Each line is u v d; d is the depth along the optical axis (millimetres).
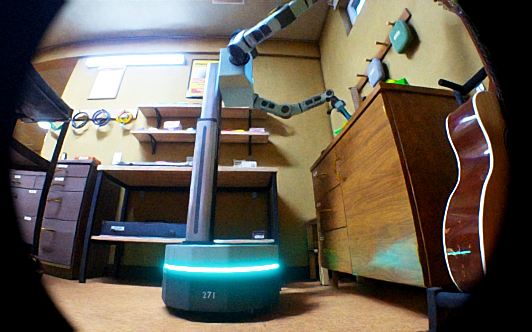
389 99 726
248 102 1387
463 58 769
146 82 2311
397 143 665
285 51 2562
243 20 2388
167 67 2407
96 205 1377
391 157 684
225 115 2161
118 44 2461
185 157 2016
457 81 816
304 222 1869
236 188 1889
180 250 814
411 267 566
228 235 1787
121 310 755
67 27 2213
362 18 1582
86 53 2388
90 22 2226
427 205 591
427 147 665
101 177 1439
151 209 1819
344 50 1931
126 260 1650
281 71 2489
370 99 796
